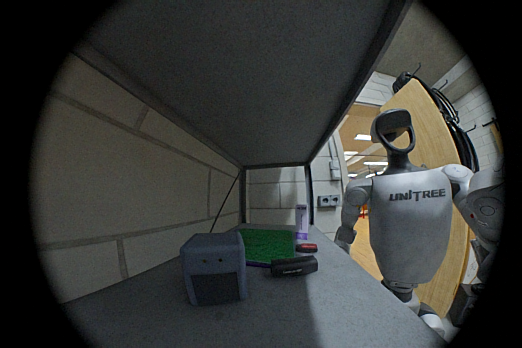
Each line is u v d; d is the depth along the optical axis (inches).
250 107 7.92
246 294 3.97
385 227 5.83
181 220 8.37
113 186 2.98
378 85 25.17
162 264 5.22
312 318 2.58
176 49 2.30
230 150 16.27
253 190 30.29
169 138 7.04
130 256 3.28
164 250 5.96
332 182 25.96
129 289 2.02
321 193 26.23
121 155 3.37
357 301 2.70
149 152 5.38
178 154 8.32
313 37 2.44
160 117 5.76
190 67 3.61
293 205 27.36
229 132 11.45
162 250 5.78
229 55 3.50
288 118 9.37
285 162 22.72
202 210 11.60
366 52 2.23
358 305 2.47
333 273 5.33
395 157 6.25
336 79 4.59
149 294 2.46
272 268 5.66
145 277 3.36
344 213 10.94
